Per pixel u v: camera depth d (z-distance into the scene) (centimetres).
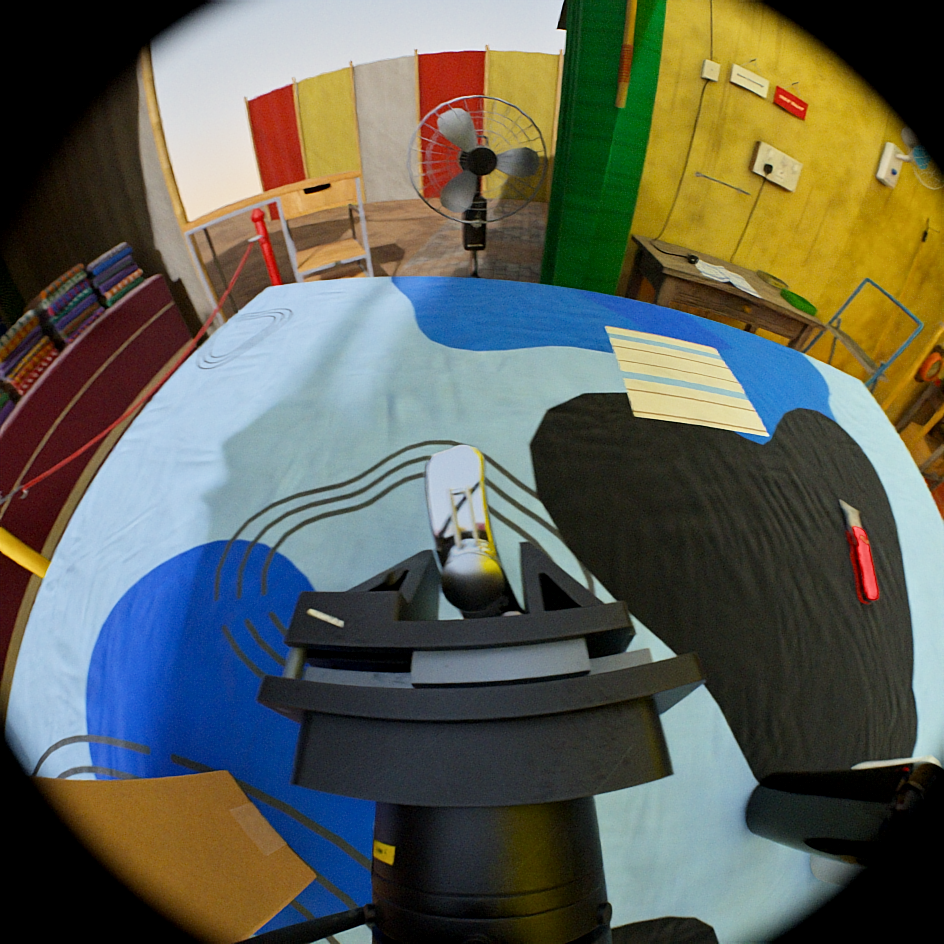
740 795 16.5
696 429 43.7
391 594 8.1
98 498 33.2
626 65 34.6
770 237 94.4
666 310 68.1
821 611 26.6
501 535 33.6
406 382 47.6
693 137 71.1
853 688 19.8
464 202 84.6
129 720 17.1
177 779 11.6
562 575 11.1
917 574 26.6
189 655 23.4
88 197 68.5
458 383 47.5
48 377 64.6
